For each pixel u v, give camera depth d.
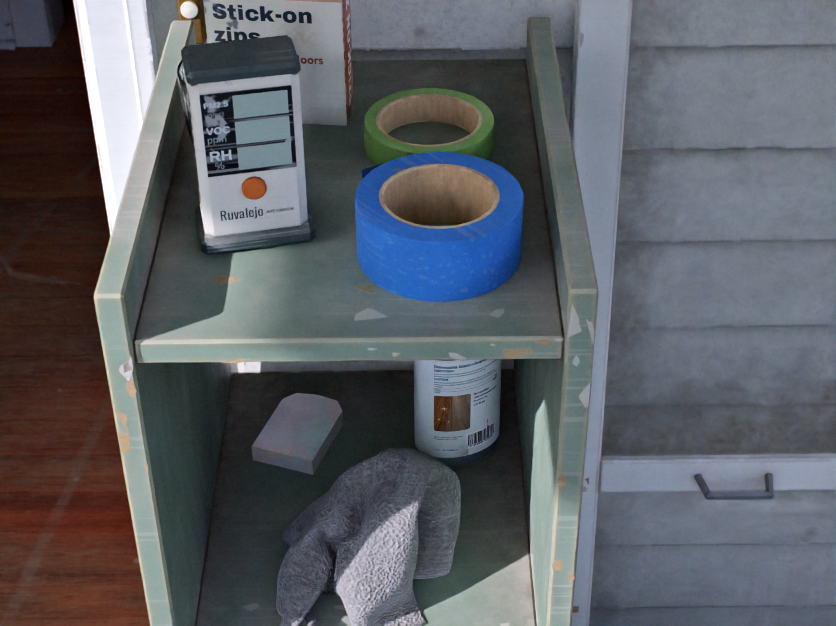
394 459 1.200
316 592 1.191
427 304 0.979
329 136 1.156
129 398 0.973
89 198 3.165
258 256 1.025
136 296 0.967
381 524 1.171
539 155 1.129
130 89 1.288
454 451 1.328
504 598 1.222
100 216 3.109
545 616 1.118
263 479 1.338
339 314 0.971
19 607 2.245
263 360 0.959
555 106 1.110
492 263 0.977
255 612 1.212
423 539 1.219
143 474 1.014
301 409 1.389
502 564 1.252
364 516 1.191
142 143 1.071
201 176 0.995
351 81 1.169
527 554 1.261
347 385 1.443
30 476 2.476
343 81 1.144
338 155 1.133
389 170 1.024
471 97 1.155
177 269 1.014
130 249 0.963
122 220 0.991
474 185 1.027
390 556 1.172
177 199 1.085
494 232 0.963
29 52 3.712
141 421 0.986
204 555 1.262
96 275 2.938
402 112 1.161
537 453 1.177
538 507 1.173
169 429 1.090
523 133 1.157
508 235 0.976
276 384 1.445
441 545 1.216
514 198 0.994
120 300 0.925
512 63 1.251
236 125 0.972
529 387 1.253
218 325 0.963
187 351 0.955
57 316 2.831
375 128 1.118
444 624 1.200
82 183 3.214
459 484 1.231
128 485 1.020
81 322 2.815
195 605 1.208
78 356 2.732
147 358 0.958
